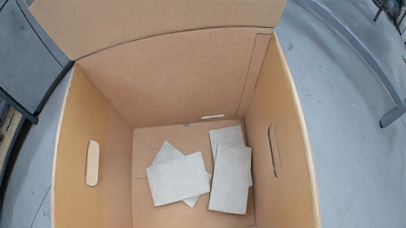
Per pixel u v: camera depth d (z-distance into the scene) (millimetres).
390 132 492
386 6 1104
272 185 301
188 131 554
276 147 294
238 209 420
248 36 269
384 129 505
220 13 224
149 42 262
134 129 564
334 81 619
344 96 588
